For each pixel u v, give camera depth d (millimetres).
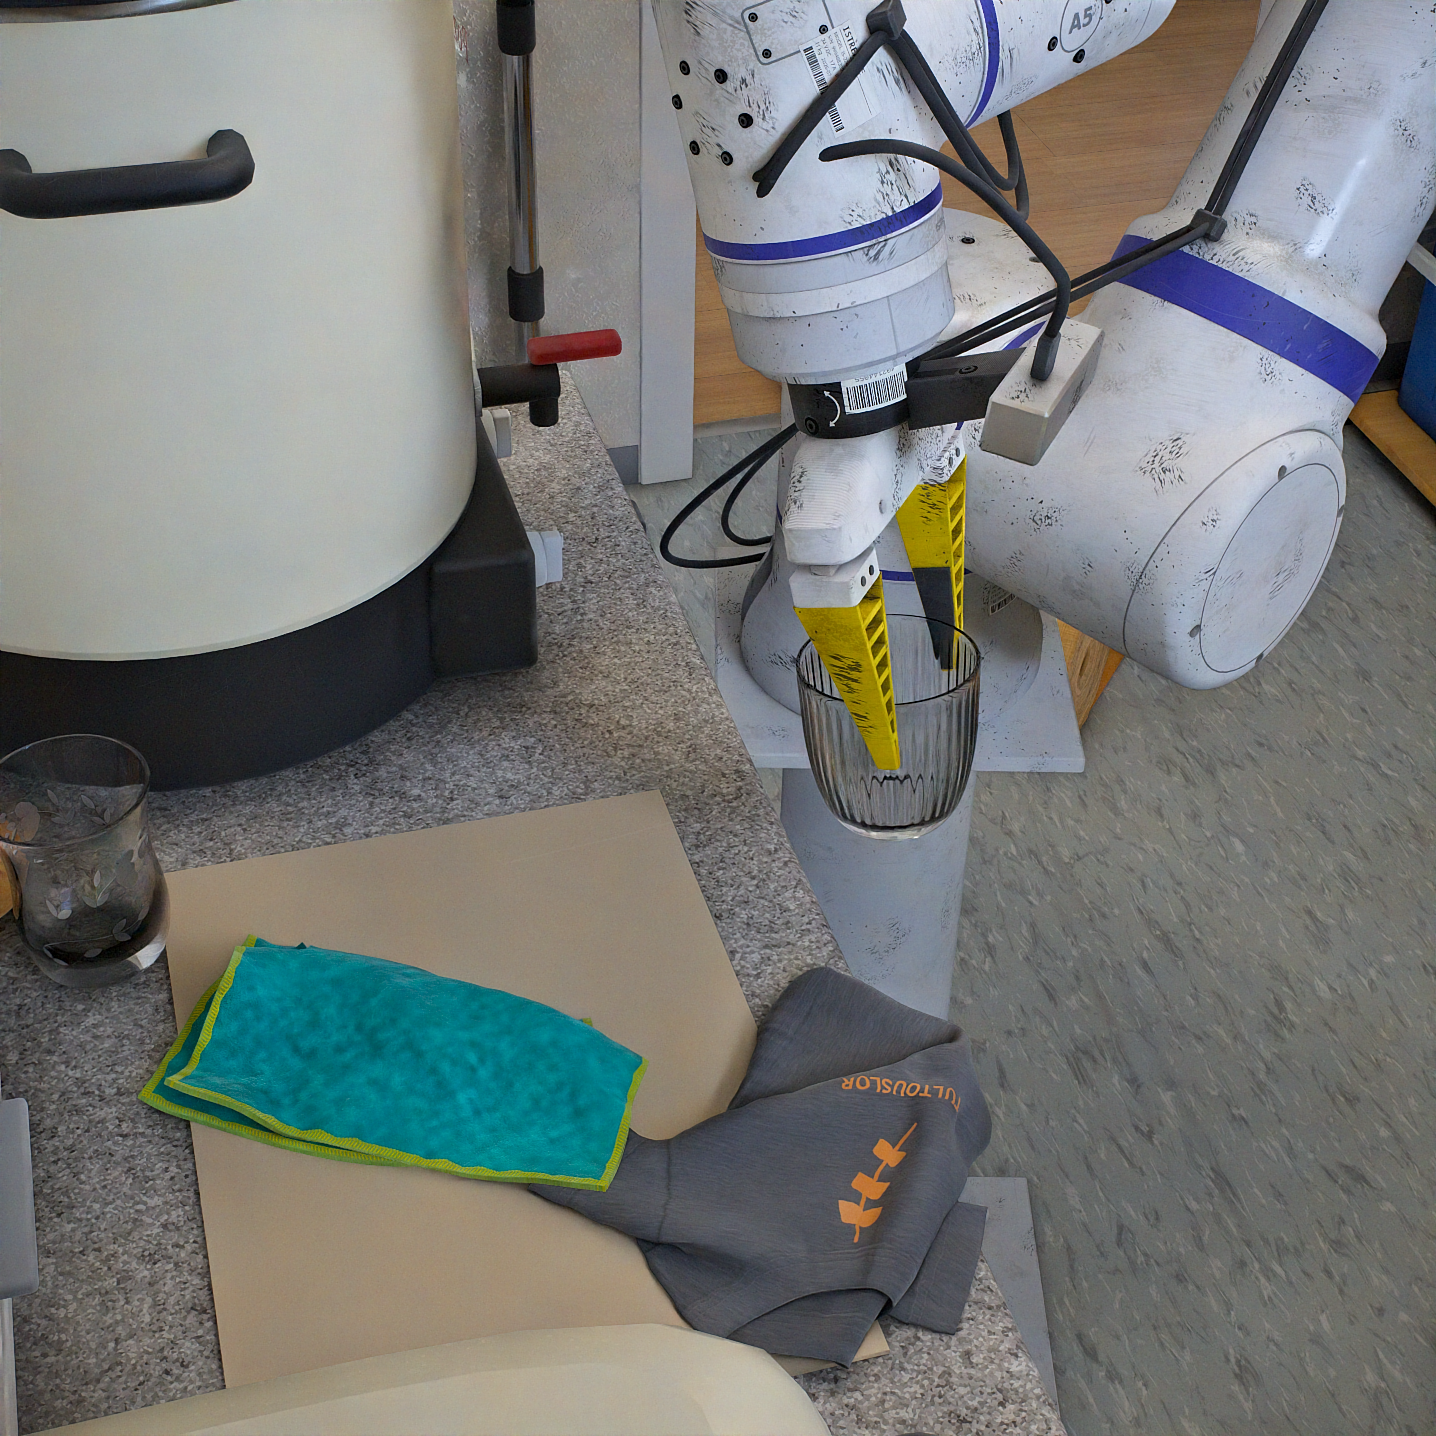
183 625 1113
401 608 1194
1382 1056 2280
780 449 1407
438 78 1078
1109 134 4006
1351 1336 2014
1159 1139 2187
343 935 1119
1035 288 1312
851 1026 1065
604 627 1330
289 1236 974
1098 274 1234
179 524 1078
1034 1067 2256
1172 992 2343
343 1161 1007
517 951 1113
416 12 1037
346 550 1137
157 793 1204
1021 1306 2014
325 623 1154
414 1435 504
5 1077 1046
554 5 2649
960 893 1618
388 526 1153
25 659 1126
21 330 1007
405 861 1163
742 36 864
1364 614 2879
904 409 960
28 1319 942
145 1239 975
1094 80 4191
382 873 1155
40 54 931
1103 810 2567
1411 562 2973
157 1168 1005
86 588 1092
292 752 1192
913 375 960
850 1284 944
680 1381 517
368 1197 992
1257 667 2786
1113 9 967
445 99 1094
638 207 2835
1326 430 1237
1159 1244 2088
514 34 2556
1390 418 3162
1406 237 1232
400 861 1162
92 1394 914
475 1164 1000
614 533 1408
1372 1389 1972
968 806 1561
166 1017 1077
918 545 1059
